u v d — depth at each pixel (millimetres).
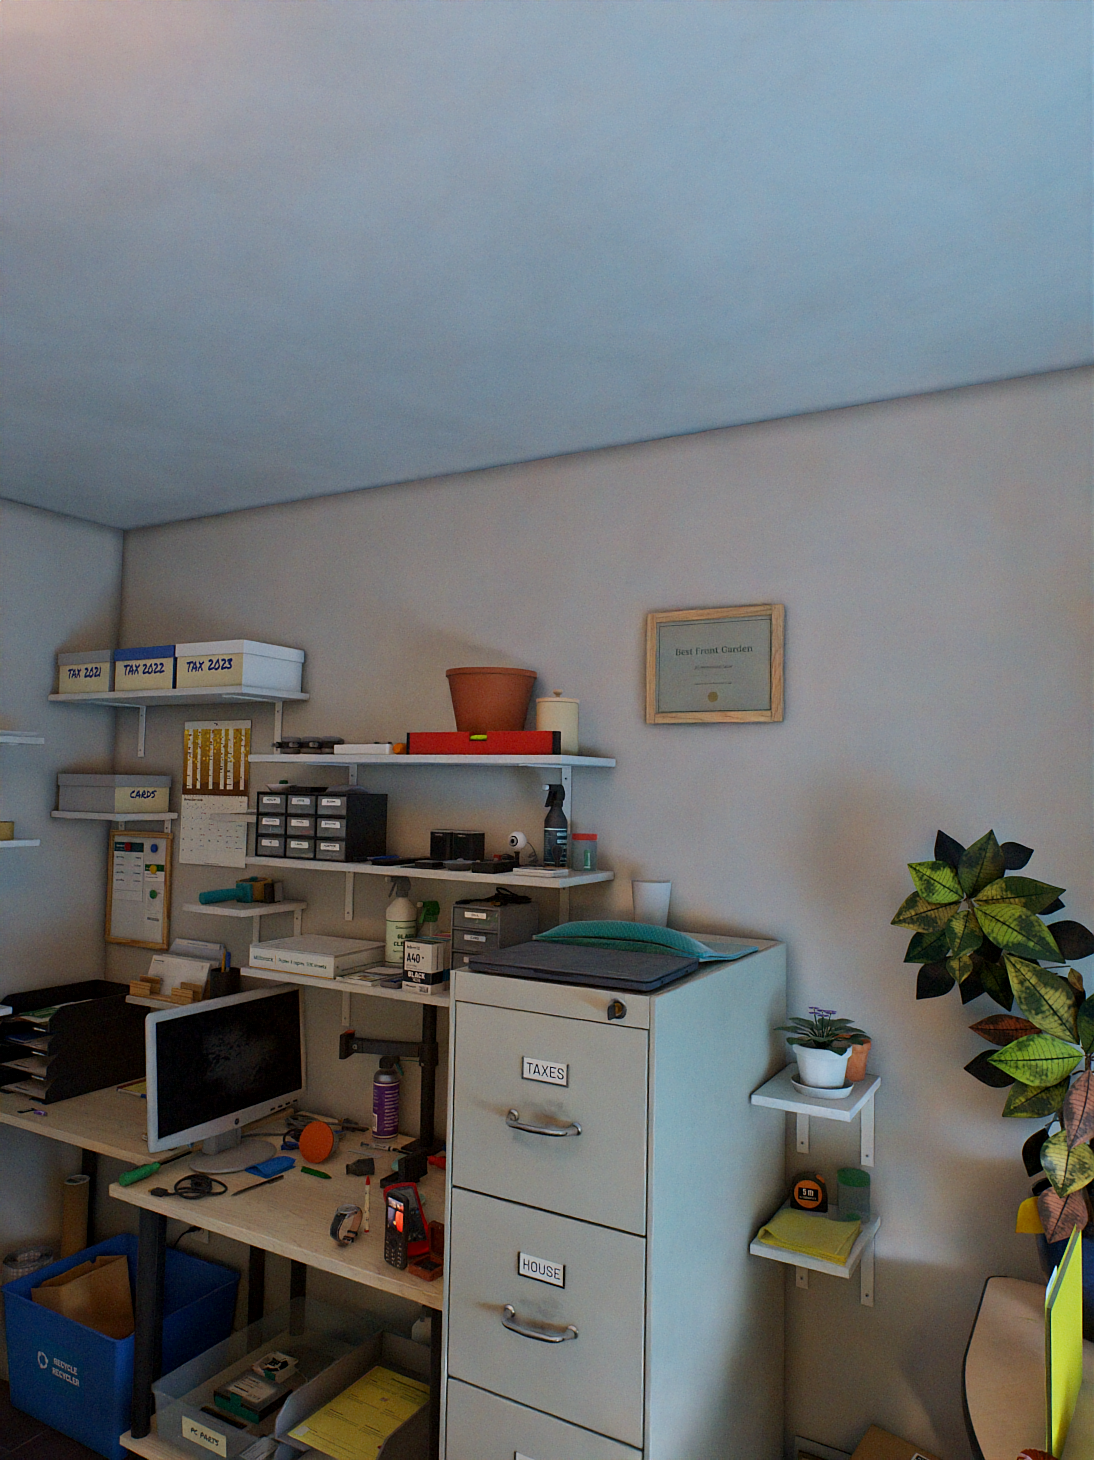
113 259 1556
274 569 2914
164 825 3091
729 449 2225
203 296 1670
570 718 2220
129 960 3137
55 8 1049
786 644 2135
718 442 2239
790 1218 1908
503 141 1253
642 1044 1509
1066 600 1871
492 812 2487
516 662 2476
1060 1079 1606
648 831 2272
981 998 1906
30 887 2980
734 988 1799
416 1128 2549
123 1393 2388
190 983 2838
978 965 1778
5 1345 2714
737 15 1041
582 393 2052
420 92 1167
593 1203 1535
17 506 2958
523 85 1152
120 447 2443
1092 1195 1768
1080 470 1871
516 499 2503
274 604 2906
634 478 2340
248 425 2275
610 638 2348
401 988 2313
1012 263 1518
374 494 2738
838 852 2056
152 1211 2205
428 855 2578
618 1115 1522
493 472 2542
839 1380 1997
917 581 2007
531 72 1130
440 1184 2235
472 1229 1642
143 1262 2194
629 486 2345
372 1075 2630
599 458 2390
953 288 1596
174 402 2144
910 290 1605
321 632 2807
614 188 1347
